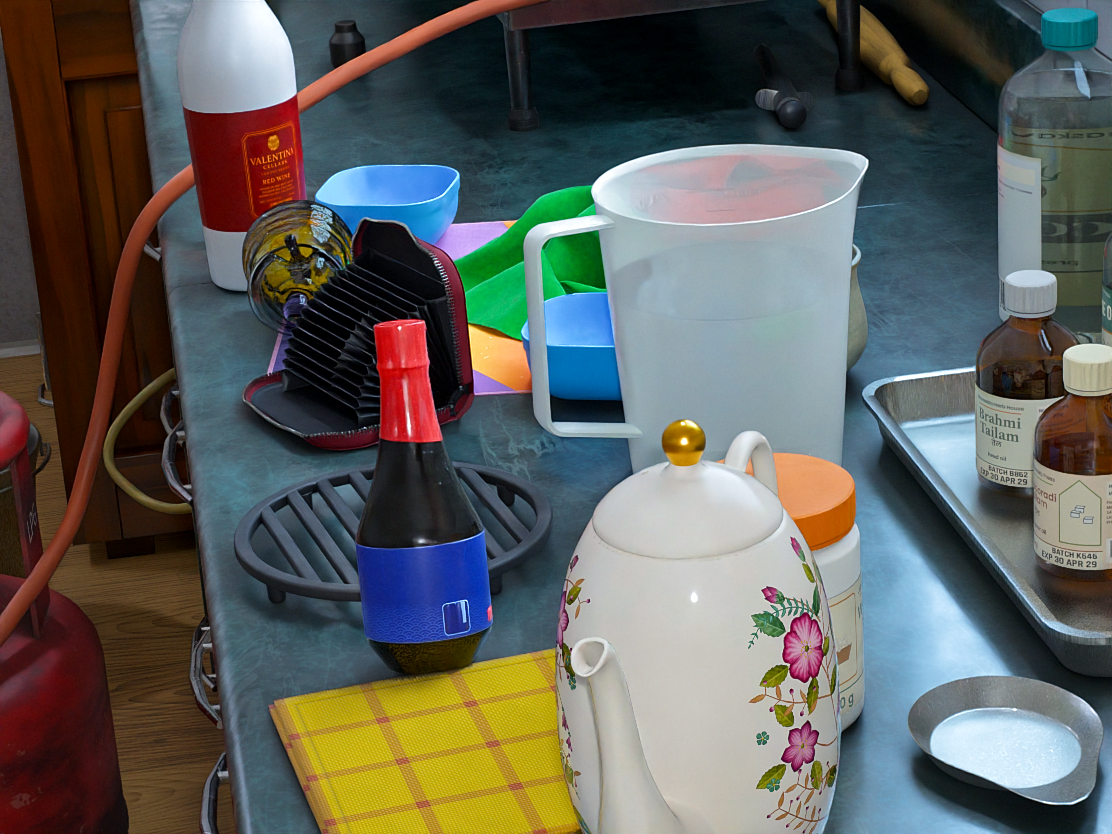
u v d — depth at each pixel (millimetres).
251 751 1421
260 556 1637
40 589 2269
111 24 3387
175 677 3319
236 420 1836
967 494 1650
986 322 1912
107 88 3426
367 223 1863
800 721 1149
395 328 1450
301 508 1653
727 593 1126
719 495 1140
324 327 1868
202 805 1720
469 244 2132
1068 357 1501
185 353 1959
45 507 3810
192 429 1831
